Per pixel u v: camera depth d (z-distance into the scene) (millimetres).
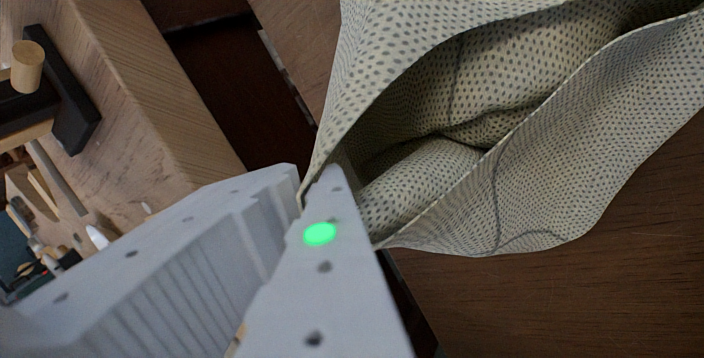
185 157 221
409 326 431
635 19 102
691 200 131
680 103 109
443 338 269
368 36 72
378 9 73
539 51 90
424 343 434
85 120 229
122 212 331
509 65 92
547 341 214
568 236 139
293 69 203
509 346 235
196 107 233
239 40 325
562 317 198
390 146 174
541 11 88
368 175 203
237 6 312
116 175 285
